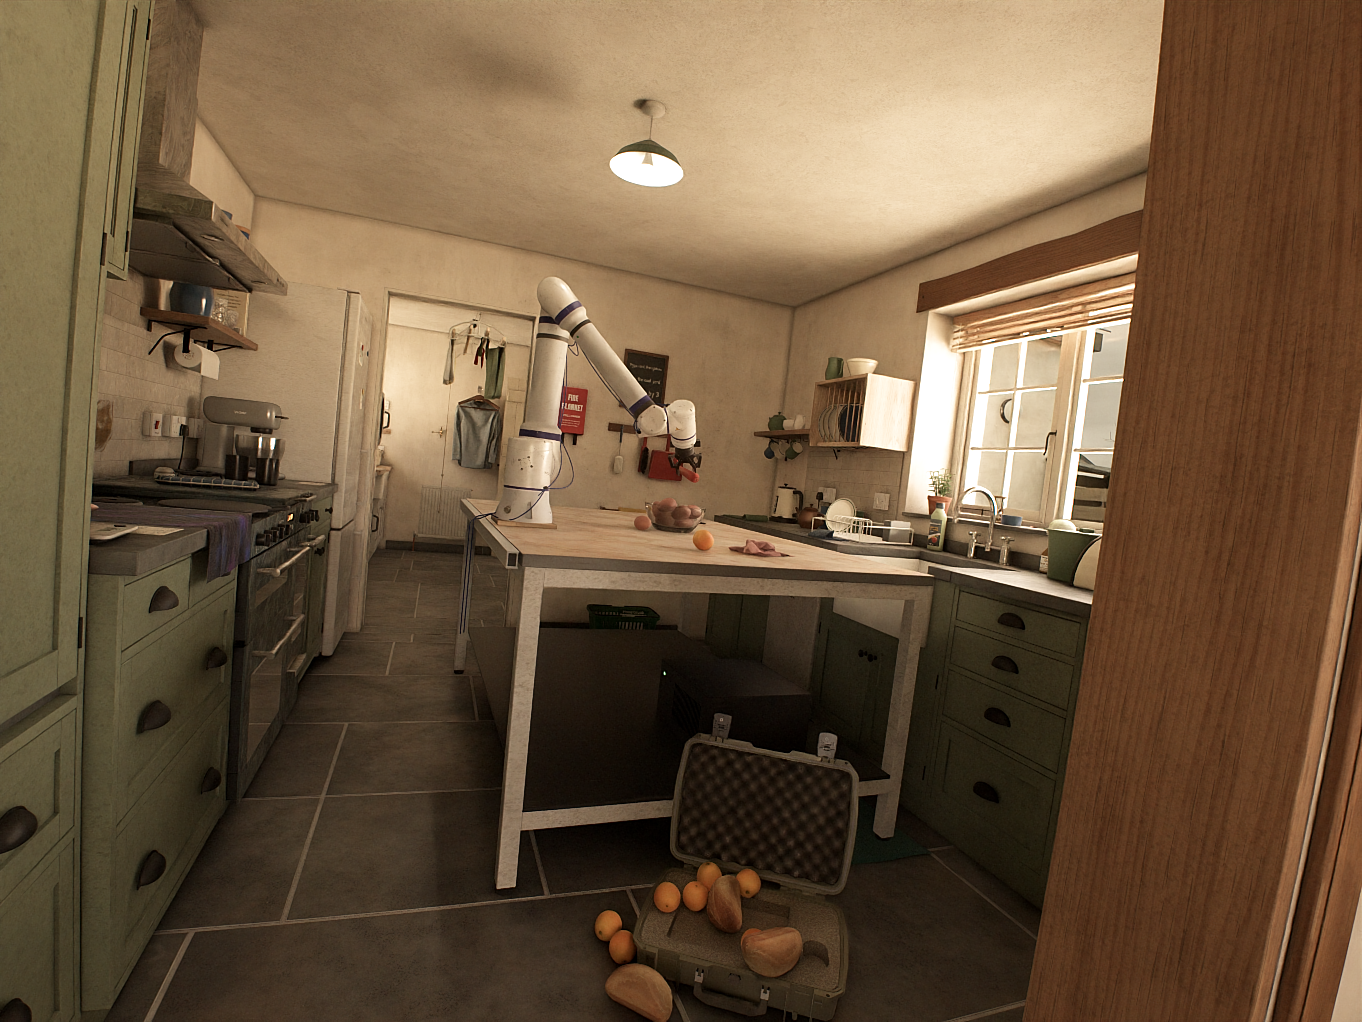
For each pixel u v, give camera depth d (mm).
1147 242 479
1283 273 394
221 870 1650
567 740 2151
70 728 1004
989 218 2874
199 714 1502
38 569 902
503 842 1685
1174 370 454
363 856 1789
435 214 3574
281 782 2119
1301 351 382
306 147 2873
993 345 3173
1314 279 378
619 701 2571
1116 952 455
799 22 1780
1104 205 2465
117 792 1094
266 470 2646
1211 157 438
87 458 997
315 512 2524
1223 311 426
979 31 1727
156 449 2582
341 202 3520
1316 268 377
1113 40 1688
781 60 1955
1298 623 374
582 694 2604
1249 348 410
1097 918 471
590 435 4288
